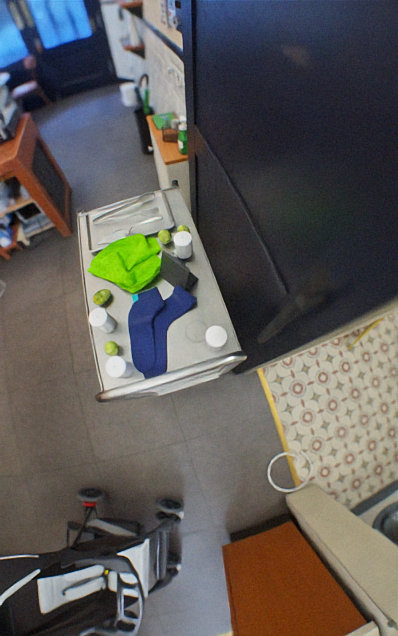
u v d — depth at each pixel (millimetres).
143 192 1886
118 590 576
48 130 2308
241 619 531
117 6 1556
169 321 655
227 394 1414
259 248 540
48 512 1146
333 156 235
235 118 421
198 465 1285
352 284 276
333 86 181
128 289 665
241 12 229
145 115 1633
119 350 637
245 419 1370
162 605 972
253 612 551
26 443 1280
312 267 356
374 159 184
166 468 1276
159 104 1398
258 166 420
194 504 1210
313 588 578
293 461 1288
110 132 2208
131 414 1370
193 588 1022
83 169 2009
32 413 1344
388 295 221
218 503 1213
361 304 269
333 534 730
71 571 563
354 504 1181
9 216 1562
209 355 636
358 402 1390
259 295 668
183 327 658
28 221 1641
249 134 399
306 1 138
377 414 1361
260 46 243
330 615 437
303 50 186
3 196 1245
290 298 466
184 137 862
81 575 642
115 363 547
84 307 1571
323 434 1334
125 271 671
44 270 1661
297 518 1031
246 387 1427
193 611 961
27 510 1136
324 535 747
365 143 184
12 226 1651
